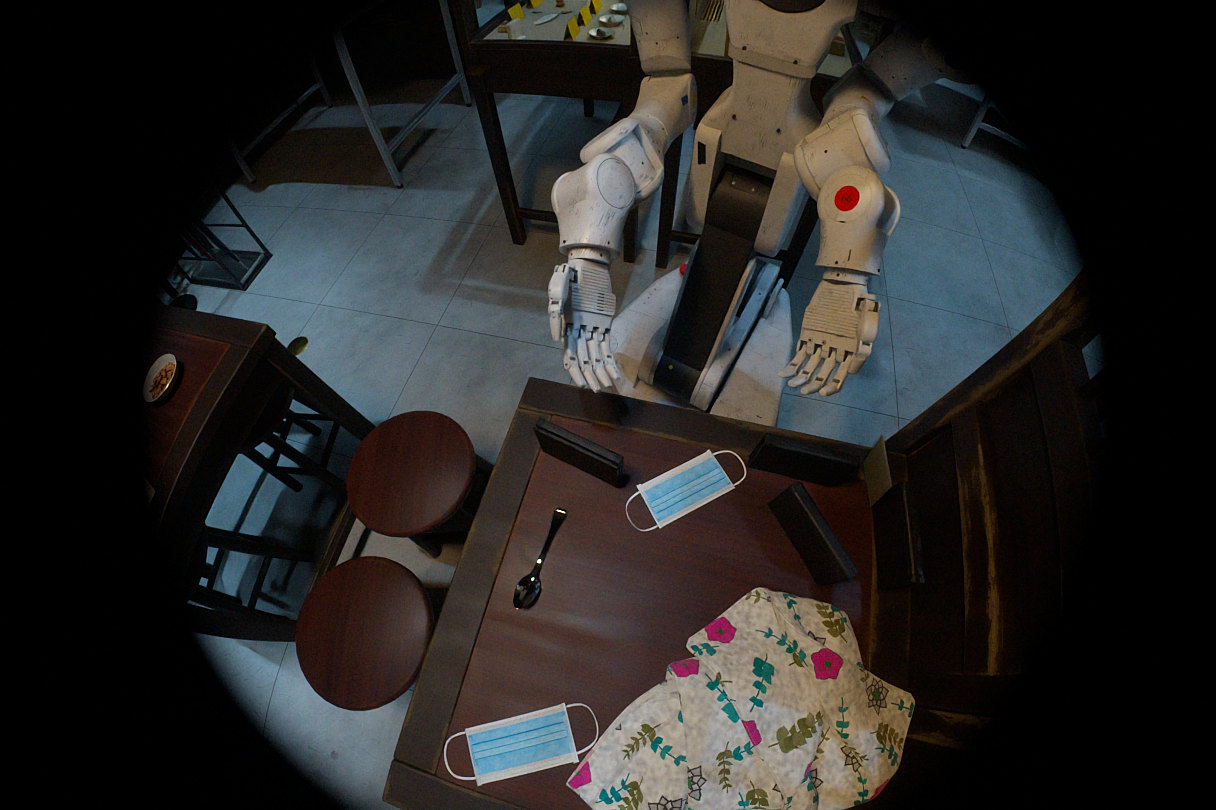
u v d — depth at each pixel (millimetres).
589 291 530
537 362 1574
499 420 1465
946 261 1842
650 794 416
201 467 671
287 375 832
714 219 803
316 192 2091
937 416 695
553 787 442
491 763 451
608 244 512
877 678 481
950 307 1712
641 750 451
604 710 481
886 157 438
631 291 1731
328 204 2035
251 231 1716
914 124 2439
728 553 566
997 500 537
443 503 878
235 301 1743
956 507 625
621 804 428
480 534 576
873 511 585
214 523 1282
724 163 758
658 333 1055
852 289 489
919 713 543
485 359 1580
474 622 525
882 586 529
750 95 580
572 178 509
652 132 568
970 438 604
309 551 1242
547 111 2395
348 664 731
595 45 1082
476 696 486
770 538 574
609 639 518
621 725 465
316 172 2184
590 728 472
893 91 555
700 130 669
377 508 871
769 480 612
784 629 490
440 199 2017
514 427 649
